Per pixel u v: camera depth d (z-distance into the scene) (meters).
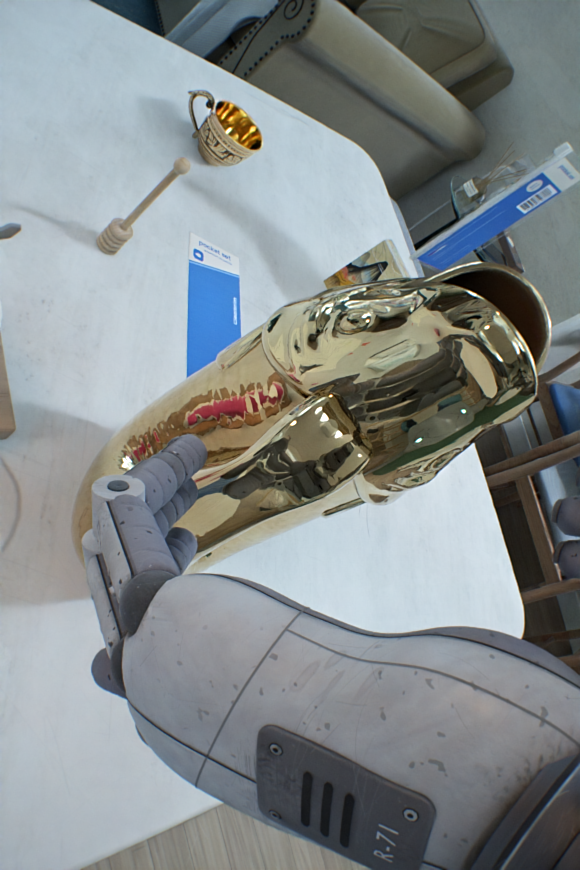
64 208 0.475
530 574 2.518
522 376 0.218
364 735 0.116
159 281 0.524
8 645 0.335
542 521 1.744
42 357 0.418
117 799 0.345
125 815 0.344
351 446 0.260
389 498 0.311
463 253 0.707
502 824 0.100
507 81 2.025
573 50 1.934
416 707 0.113
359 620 0.554
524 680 0.112
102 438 0.431
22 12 0.514
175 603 0.142
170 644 0.138
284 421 0.256
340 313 0.266
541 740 0.105
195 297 0.548
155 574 0.155
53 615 0.361
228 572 0.469
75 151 0.505
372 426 0.257
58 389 0.419
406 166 2.153
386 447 0.261
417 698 0.114
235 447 0.316
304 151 0.797
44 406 0.406
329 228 0.767
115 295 0.484
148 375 0.481
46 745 0.328
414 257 1.746
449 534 0.714
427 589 0.645
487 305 0.216
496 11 2.124
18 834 0.299
